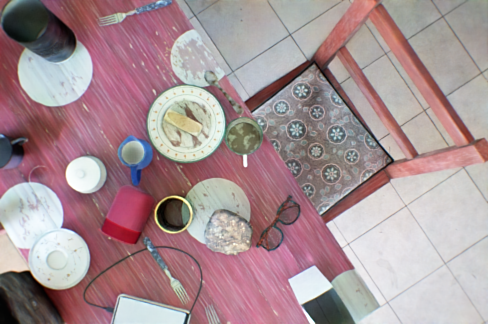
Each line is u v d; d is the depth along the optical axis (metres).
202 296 1.338
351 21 1.260
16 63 1.359
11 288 1.202
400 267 2.077
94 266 1.340
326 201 1.580
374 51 2.108
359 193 1.637
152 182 1.348
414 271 2.076
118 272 1.339
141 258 1.341
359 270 2.076
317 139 1.575
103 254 1.341
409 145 1.426
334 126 1.581
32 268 1.284
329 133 1.576
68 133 1.352
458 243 2.080
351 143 1.574
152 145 1.351
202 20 2.112
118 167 1.349
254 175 1.349
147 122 1.333
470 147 1.119
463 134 1.132
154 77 1.358
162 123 1.343
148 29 1.362
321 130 1.574
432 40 2.110
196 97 1.341
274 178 1.349
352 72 1.446
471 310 2.071
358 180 1.590
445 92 2.102
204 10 2.113
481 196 2.087
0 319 1.136
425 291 2.073
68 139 1.352
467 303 2.072
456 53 2.108
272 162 1.350
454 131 1.150
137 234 1.280
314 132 1.575
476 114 2.099
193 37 1.362
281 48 2.108
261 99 1.647
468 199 2.087
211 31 2.110
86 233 1.343
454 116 1.134
